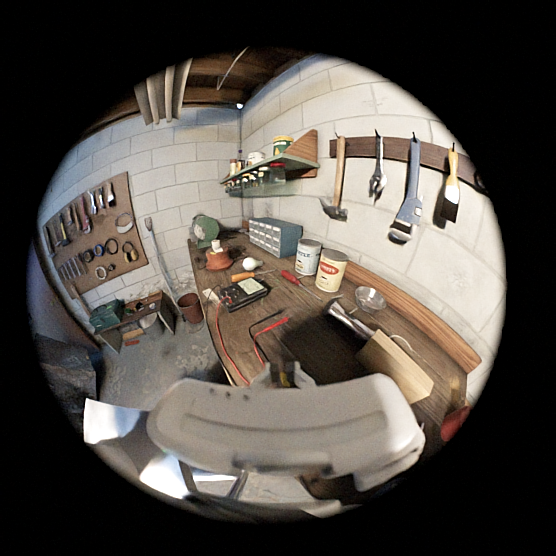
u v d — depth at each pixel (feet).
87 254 1.854
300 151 1.333
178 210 3.250
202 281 1.843
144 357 3.224
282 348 1.044
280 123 1.570
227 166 3.235
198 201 3.439
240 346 1.057
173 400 0.231
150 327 3.515
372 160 0.909
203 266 2.224
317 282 1.722
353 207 1.456
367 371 0.789
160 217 3.039
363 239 1.517
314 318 1.297
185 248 3.980
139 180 2.080
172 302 4.597
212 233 2.716
